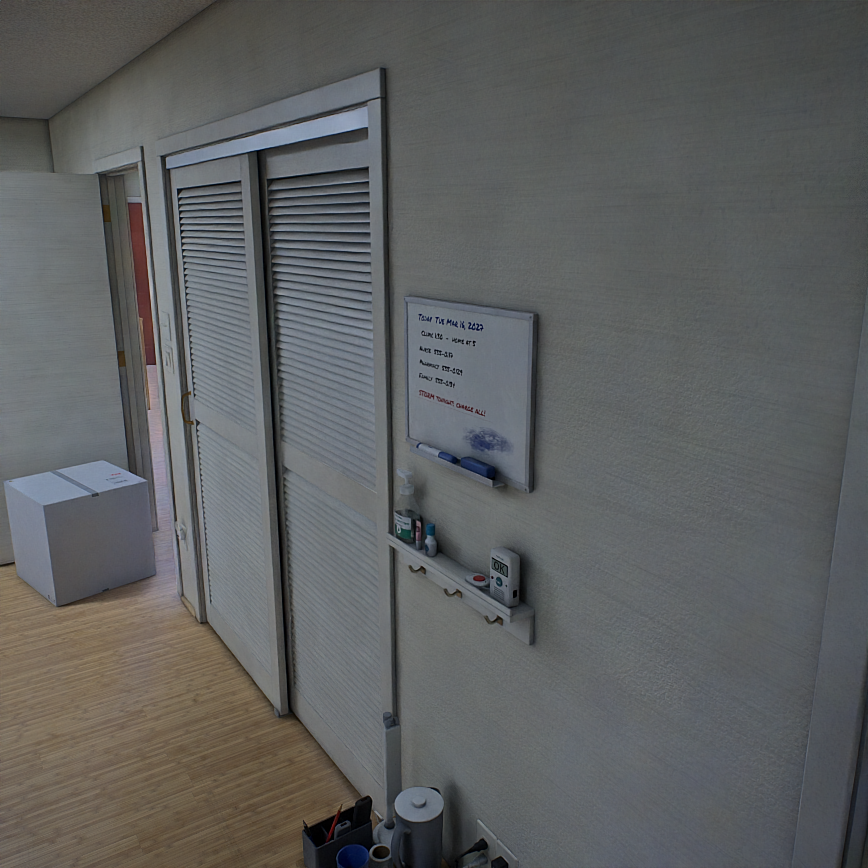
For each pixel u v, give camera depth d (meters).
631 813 1.376
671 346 1.160
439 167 1.586
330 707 2.666
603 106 1.205
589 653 1.410
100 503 3.890
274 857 2.308
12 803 2.528
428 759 1.980
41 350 4.167
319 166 2.165
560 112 1.283
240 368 2.829
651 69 1.121
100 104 3.929
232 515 3.123
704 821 1.236
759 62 0.984
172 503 3.778
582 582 1.399
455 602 1.767
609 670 1.372
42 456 4.277
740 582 1.116
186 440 3.443
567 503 1.403
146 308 10.134
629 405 1.246
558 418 1.391
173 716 2.971
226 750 2.778
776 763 1.108
